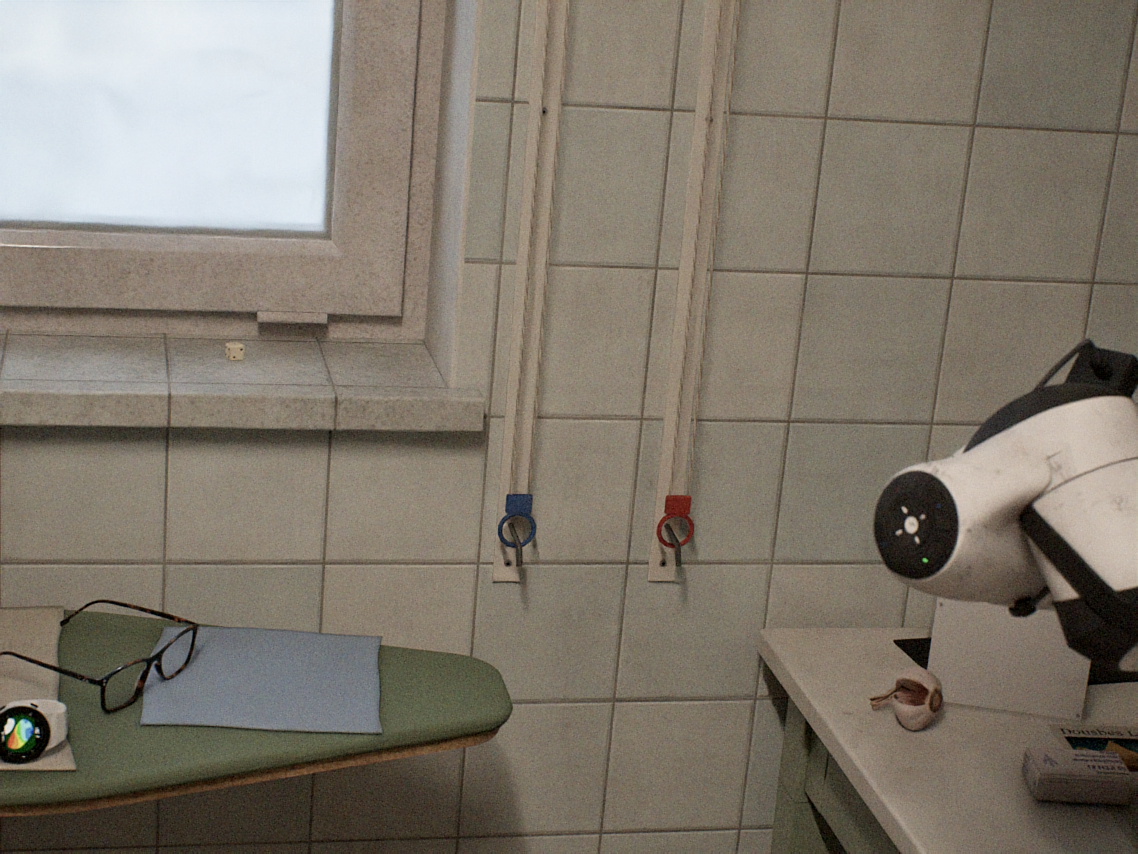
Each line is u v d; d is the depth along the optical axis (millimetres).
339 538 1983
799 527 2083
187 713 1692
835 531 2093
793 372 2028
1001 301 2051
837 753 1847
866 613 2131
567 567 2043
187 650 1811
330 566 1990
